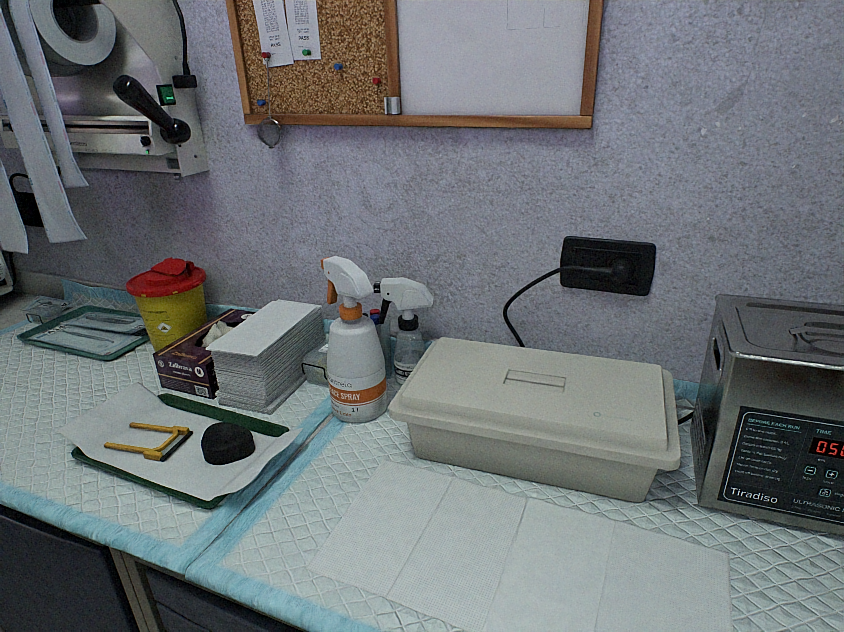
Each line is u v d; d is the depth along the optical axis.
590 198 0.823
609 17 0.722
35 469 0.831
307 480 0.788
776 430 0.630
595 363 0.830
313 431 0.894
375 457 0.829
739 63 0.687
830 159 0.689
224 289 1.206
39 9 0.855
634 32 0.718
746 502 0.679
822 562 0.635
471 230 0.920
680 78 0.718
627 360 0.902
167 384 1.020
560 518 0.706
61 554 0.804
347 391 0.880
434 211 0.933
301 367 1.026
